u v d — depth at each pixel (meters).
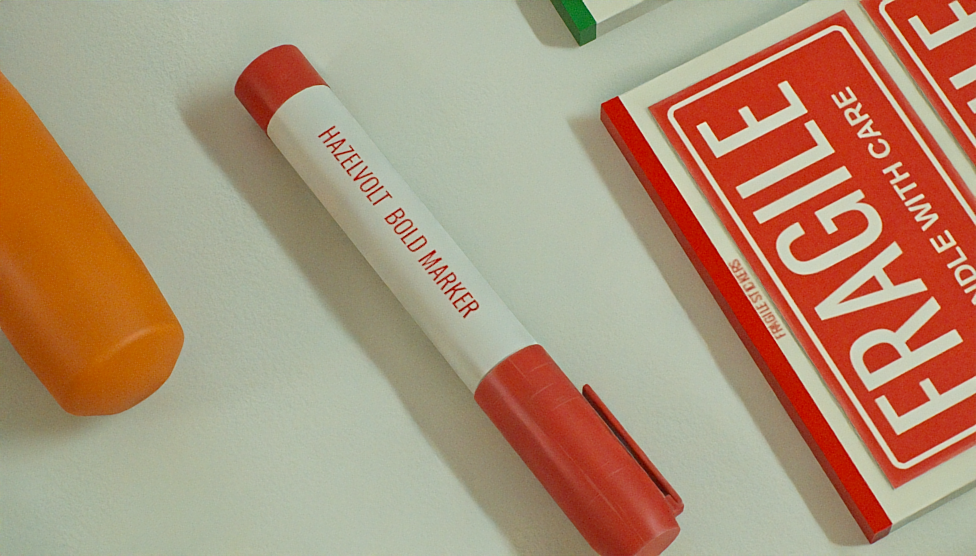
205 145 0.525
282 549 0.487
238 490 0.492
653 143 0.513
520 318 0.506
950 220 0.503
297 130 0.508
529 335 0.491
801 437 0.493
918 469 0.481
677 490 0.489
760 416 0.495
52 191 0.487
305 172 0.508
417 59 0.532
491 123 0.525
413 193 0.505
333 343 0.505
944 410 0.486
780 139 0.512
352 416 0.498
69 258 0.480
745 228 0.504
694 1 0.535
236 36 0.536
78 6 0.540
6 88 0.501
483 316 0.488
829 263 0.500
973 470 0.481
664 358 0.501
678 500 0.477
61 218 0.484
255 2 0.539
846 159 0.509
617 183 0.518
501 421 0.484
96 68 0.534
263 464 0.494
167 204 0.519
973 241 0.501
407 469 0.493
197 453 0.496
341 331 0.506
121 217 0.519
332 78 0.531
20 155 0.489
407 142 0.523
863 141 0.511
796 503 0.487
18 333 0.483
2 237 0.482
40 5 0.541
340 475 0.493
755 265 0.500
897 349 0.491
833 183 0.507
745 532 0.485
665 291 0.507
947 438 0.483
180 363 0.504
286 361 0.504
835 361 0.491
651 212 0.515
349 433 0.496
